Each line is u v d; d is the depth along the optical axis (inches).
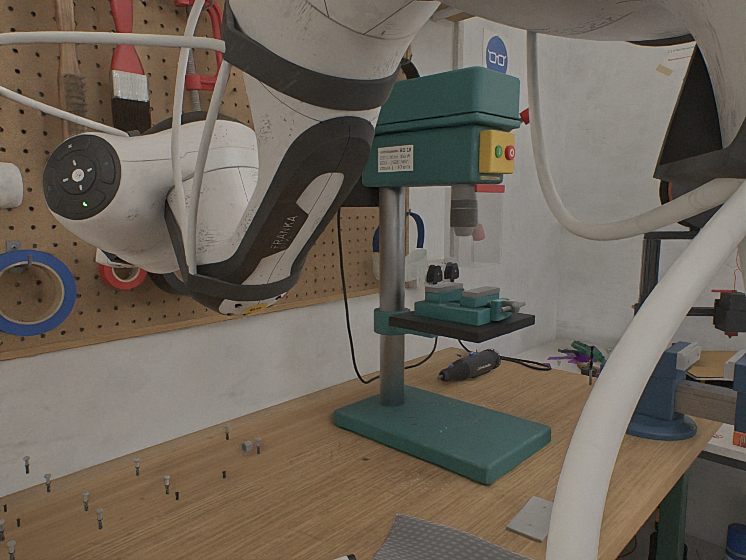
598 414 2.95
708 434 38.92
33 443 31.66
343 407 39.42
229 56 12.31
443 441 33.78
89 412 33.71
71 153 17.15
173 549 25.43
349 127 13.01
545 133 72.88
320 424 39.40
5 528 27.30
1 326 27.62
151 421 36.64
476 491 30.27
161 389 36.93
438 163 33.22
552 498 29.58
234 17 12.57
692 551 66.52
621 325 74.69
